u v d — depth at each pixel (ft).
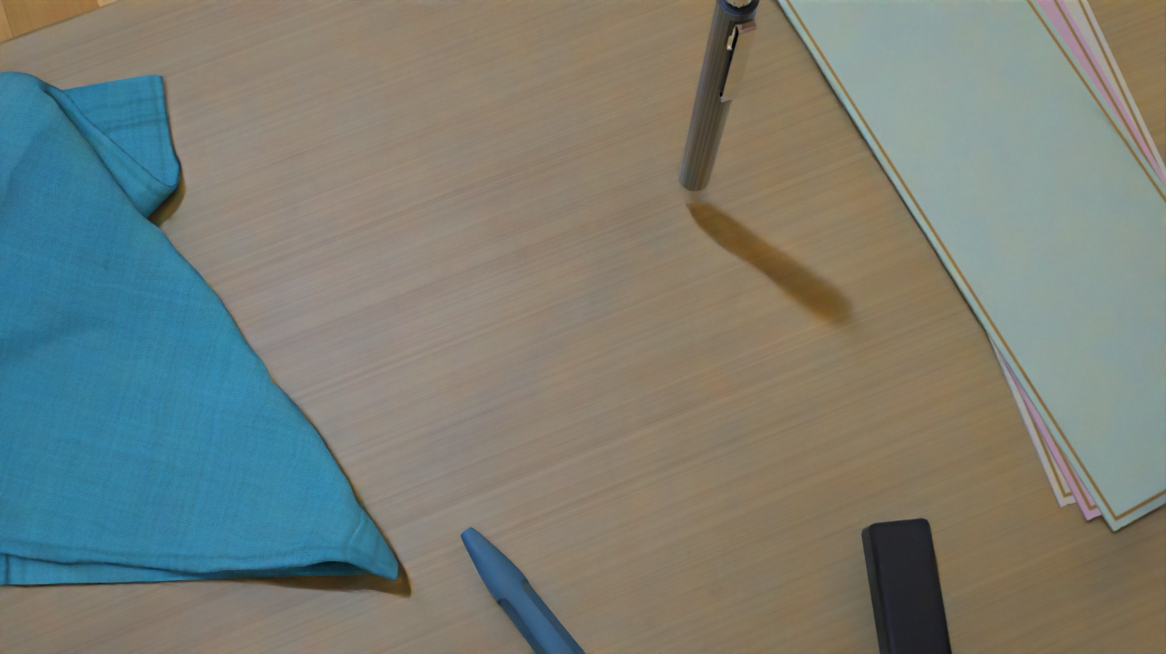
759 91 1.419
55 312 1.330
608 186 1.393
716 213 1.384
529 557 1.293
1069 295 1.344
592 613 1.278
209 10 1.453
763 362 1.341
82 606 1.285
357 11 1.450
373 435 1.326
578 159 1.401
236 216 1.389
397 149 1.407
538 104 1.419
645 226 1.381
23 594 1.289
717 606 1.278
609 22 1.443
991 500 1.302
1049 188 1.374
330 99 1.423
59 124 1.319
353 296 1.365
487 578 1.257
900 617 1.229
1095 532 1.293
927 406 1.327
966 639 1.267
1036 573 1.283
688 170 1.263
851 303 1.356
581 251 1.375
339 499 1.252
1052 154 1.384
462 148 1.406
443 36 1.441
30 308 1.327
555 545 1.295
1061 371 1.323
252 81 1.430
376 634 1.275
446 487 1.312
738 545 1.293
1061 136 1.389
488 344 1.350
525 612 1.242
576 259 1.372
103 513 1.294
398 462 1.319
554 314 1.357
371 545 1.242
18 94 1.319
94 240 1.315
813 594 1.280
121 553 1.284
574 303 1.360
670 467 1.314
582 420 1.328
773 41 1.435
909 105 1.401
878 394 1.331
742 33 0.963
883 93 1.404
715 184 1.392
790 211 1.383
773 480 1.310
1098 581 1.280
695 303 1.358
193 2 1.455
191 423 1.306
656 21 1.443
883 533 1.249
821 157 1.399
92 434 1.314
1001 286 1.347
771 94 1.418
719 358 1.343
